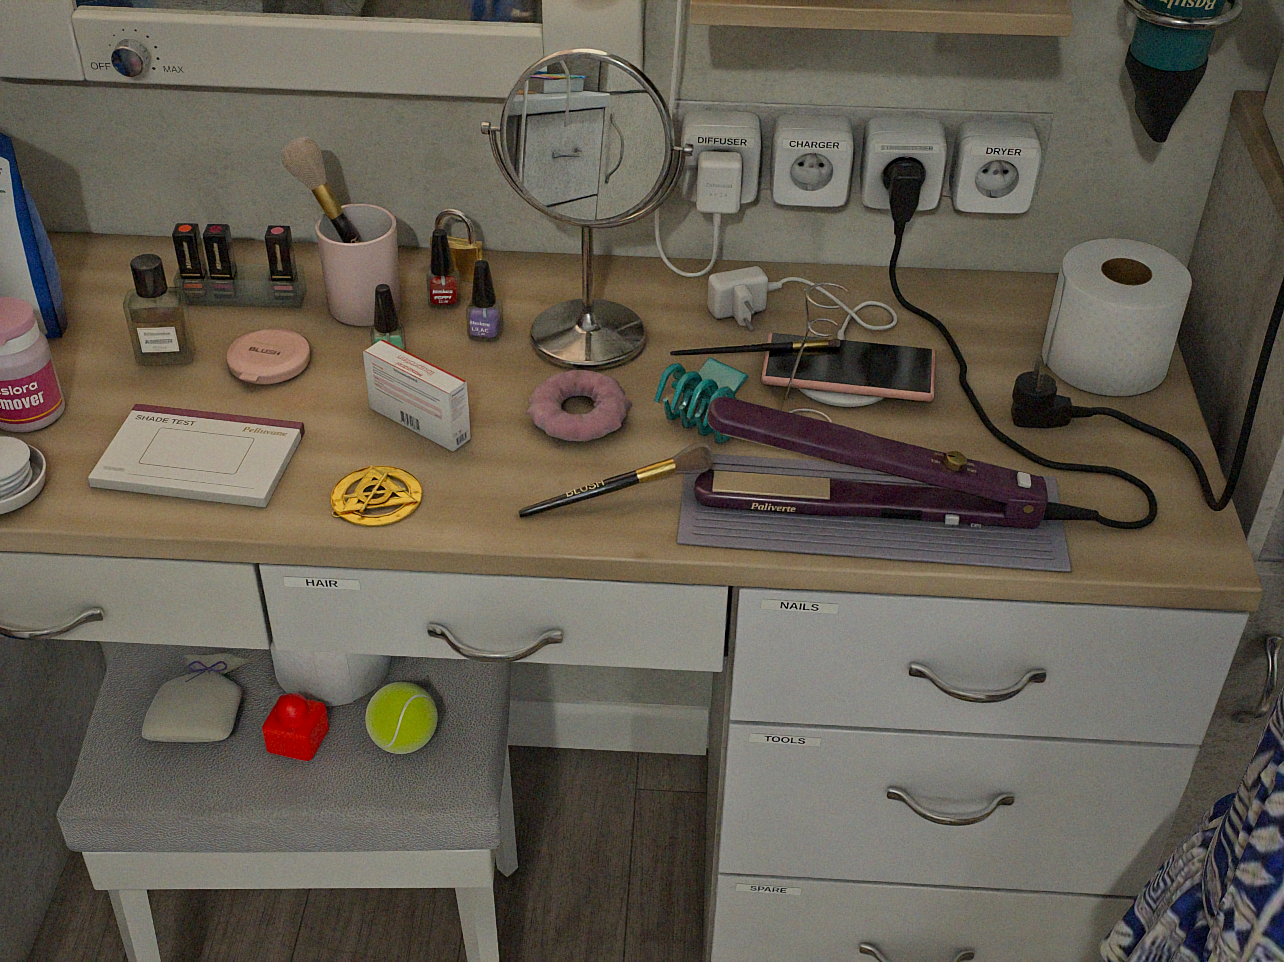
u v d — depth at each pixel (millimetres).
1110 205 1566
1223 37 1450
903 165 1487
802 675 1363
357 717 1548
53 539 1305
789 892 1561
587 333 1493
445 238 1510
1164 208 1564
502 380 1464
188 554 1308
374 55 1468
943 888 1545
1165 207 1564
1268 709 1452
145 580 1334
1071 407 1408
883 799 1463
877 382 1435
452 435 1372
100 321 1527
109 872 1522
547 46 1453
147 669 1592
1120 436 1411
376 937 1896
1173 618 1295
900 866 1525
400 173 1588
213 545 1300
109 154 1593
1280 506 1454
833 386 1433
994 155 1481
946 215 1583
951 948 1606
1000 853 1503
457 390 1351
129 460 1353
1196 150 1523
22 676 1814
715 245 1538
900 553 1288
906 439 1405
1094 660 1331
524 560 1290
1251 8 1431
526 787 2068
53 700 1907
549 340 1493
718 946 1628
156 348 1459
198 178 1605
